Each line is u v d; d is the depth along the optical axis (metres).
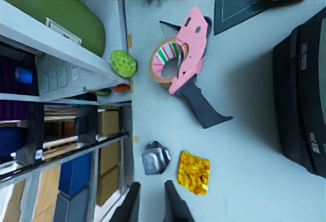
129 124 1.471
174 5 0.237
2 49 0.769
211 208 0.199
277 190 0.159
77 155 0.897
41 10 0.245
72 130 2.408
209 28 0.152
